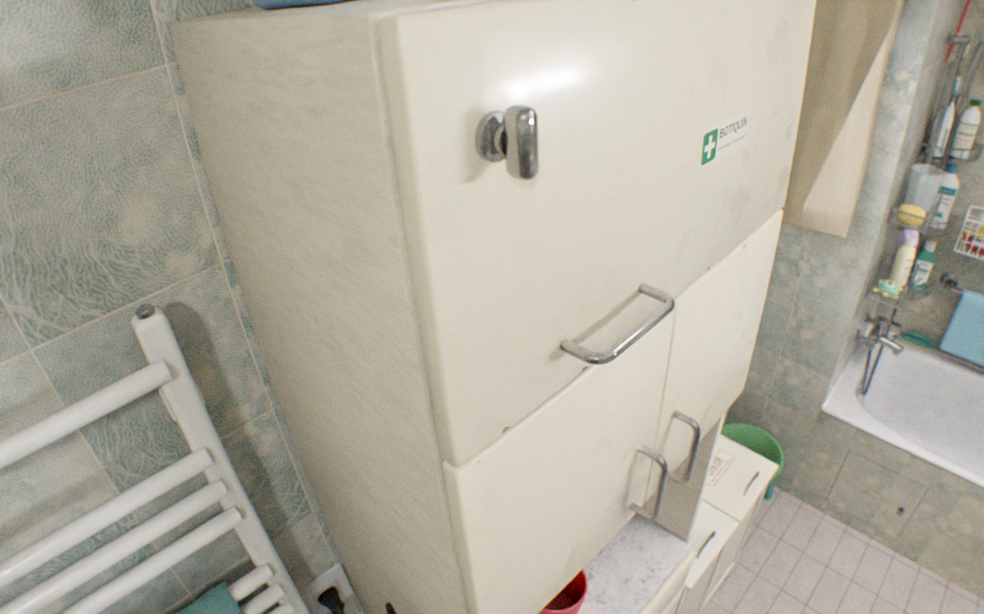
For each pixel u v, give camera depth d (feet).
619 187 1.265
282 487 2.399
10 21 1.191
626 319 1.517
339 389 1.539
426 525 1.495
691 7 1.226
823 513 6.738
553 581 1.864
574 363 1.399
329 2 1.090
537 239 1.119
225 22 1.144
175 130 1.596
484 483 1.304
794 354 6.258
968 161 5.753
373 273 1.081
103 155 1.467
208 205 1.760
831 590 5.834
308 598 2.714
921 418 7.082
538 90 0.972
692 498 3.304
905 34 4.136
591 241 1.260
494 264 1.054
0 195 1.304
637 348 1.635
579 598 3.097
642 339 1.638
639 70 1.165
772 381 6.633
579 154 1.119
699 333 1.976
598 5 1.001
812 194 5.135
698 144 1.474
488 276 1.054
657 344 1.732
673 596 3.641
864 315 6.440
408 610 2.184
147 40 1.439
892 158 4.638
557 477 1.568
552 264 1.185
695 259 1.718
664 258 1.556
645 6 1.102
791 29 1.702
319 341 1.495
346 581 2.885
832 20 4.319
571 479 1.640
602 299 1.386
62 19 1.267
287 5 1.167
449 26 0.793
